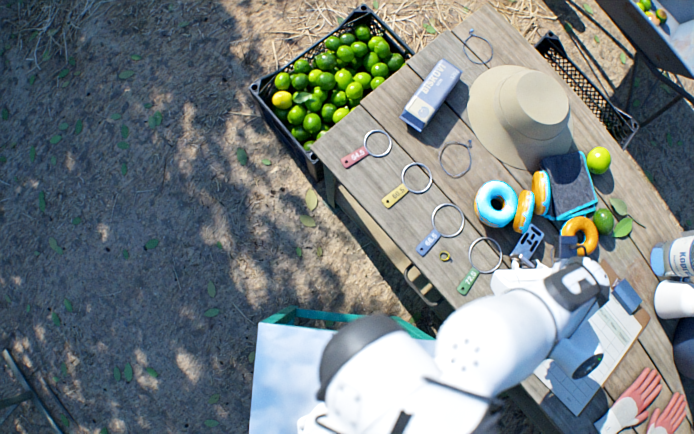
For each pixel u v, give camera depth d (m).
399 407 0.394
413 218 1.010
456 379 0.420
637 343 0.974
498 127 0.999
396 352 0.430
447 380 0.417
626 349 0.967
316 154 1.028
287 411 0.990
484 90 1.029
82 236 1.758
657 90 1.860
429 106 0.989
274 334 1.012
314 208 1.777
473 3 1.892
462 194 1.017
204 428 1.669
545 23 1.890
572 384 0.958
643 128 1.832
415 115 0.989
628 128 1.556
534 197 0.938
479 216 0.986
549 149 1.003
